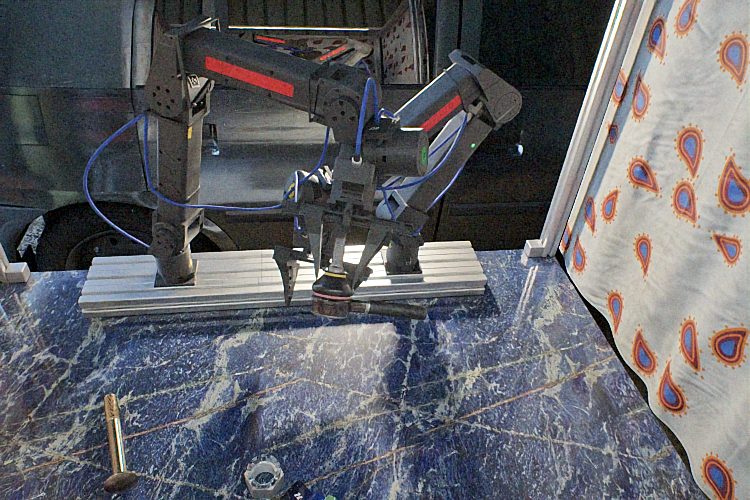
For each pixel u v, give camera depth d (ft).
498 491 2.585
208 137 5.134
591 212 3.516
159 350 3.097
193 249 6.043
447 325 3.378
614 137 3.275
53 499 2.432
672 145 2.814
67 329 3.172
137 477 2.458
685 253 2.716
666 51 2.781
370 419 2.839
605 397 3.036
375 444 2.732
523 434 2.827
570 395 3.032
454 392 3.000
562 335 3.373
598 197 3.433
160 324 3.244
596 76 3.188
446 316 3.436
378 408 2.893
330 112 2.285
